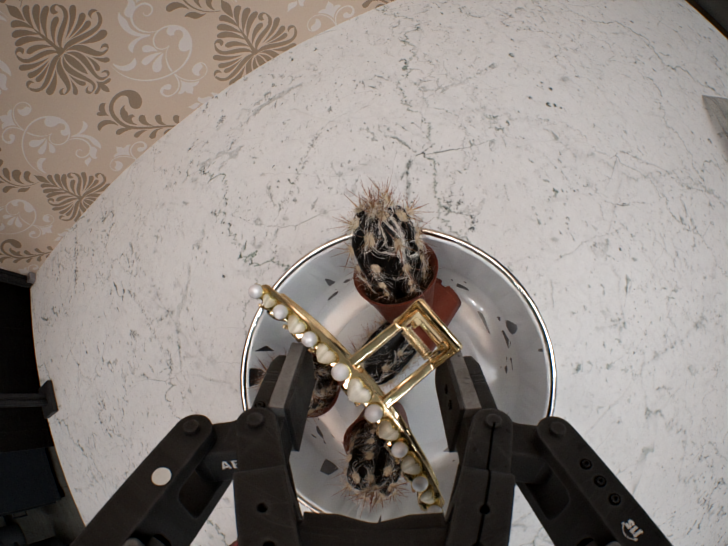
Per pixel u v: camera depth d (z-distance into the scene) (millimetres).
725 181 239
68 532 1137
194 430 72
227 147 379
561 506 65
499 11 357
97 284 383
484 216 295
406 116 337
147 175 406
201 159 385
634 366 233
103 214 415
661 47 295
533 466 72
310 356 121
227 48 355
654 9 313
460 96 331
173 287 347
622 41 310
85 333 370
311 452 247
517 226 287
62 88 246
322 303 297
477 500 53
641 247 255
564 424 74
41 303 419
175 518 55
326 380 243
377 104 348
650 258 250
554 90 311
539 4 350
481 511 53
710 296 223
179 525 56
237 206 353
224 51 357
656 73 289
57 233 421
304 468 219
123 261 378
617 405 229
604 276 259
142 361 335
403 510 196
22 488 909
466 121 322
